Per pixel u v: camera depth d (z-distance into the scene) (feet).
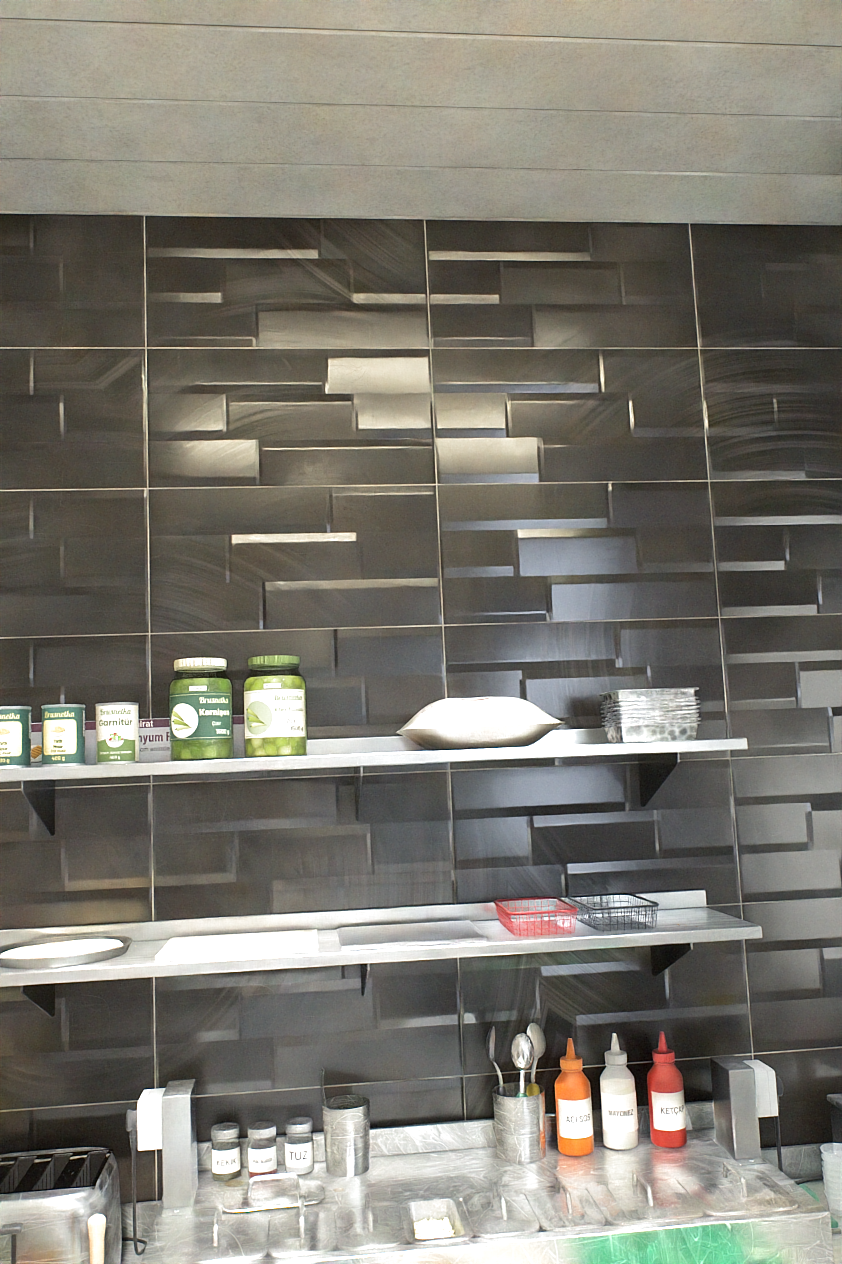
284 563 7.411
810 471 7.920
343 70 6.131
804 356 8.027
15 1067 6.824
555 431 7.745
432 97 6.414
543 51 6.042
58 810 7.046
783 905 7.498
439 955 6.258
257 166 7.067
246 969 6.132
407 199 7.560
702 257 8.034
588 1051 7.228
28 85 6.143
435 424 7.653
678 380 7.894
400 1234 5.705
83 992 6.933
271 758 6.294
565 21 5.805
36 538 7.257
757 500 7.841
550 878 7.343
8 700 7.095
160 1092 6.436
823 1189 6.993
